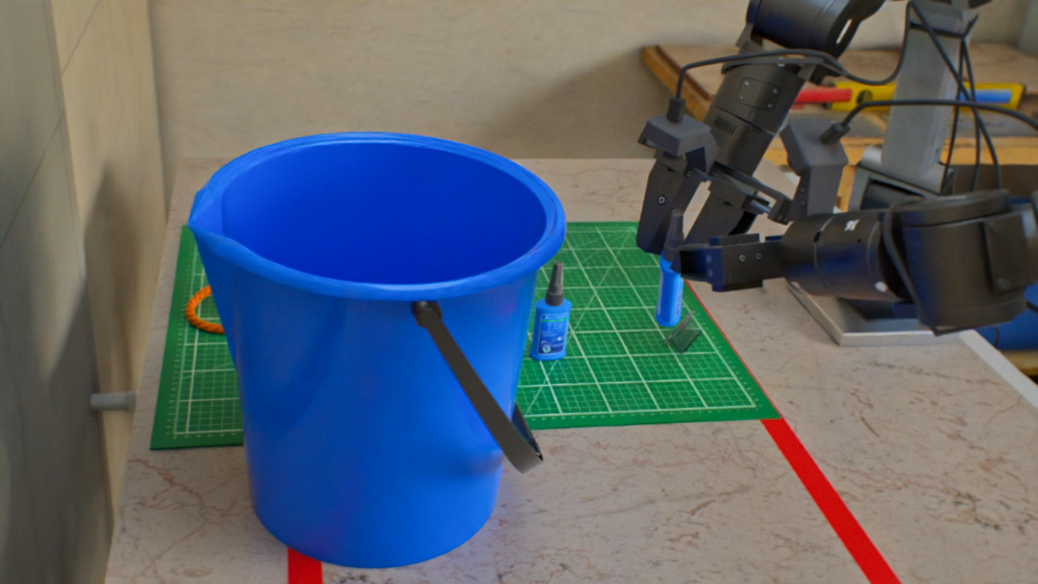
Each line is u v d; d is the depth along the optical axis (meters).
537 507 0.919
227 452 0.951
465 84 2.333
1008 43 2.528
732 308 1.259
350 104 2.308
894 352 1.200
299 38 2.221
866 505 0.960
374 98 2.311
